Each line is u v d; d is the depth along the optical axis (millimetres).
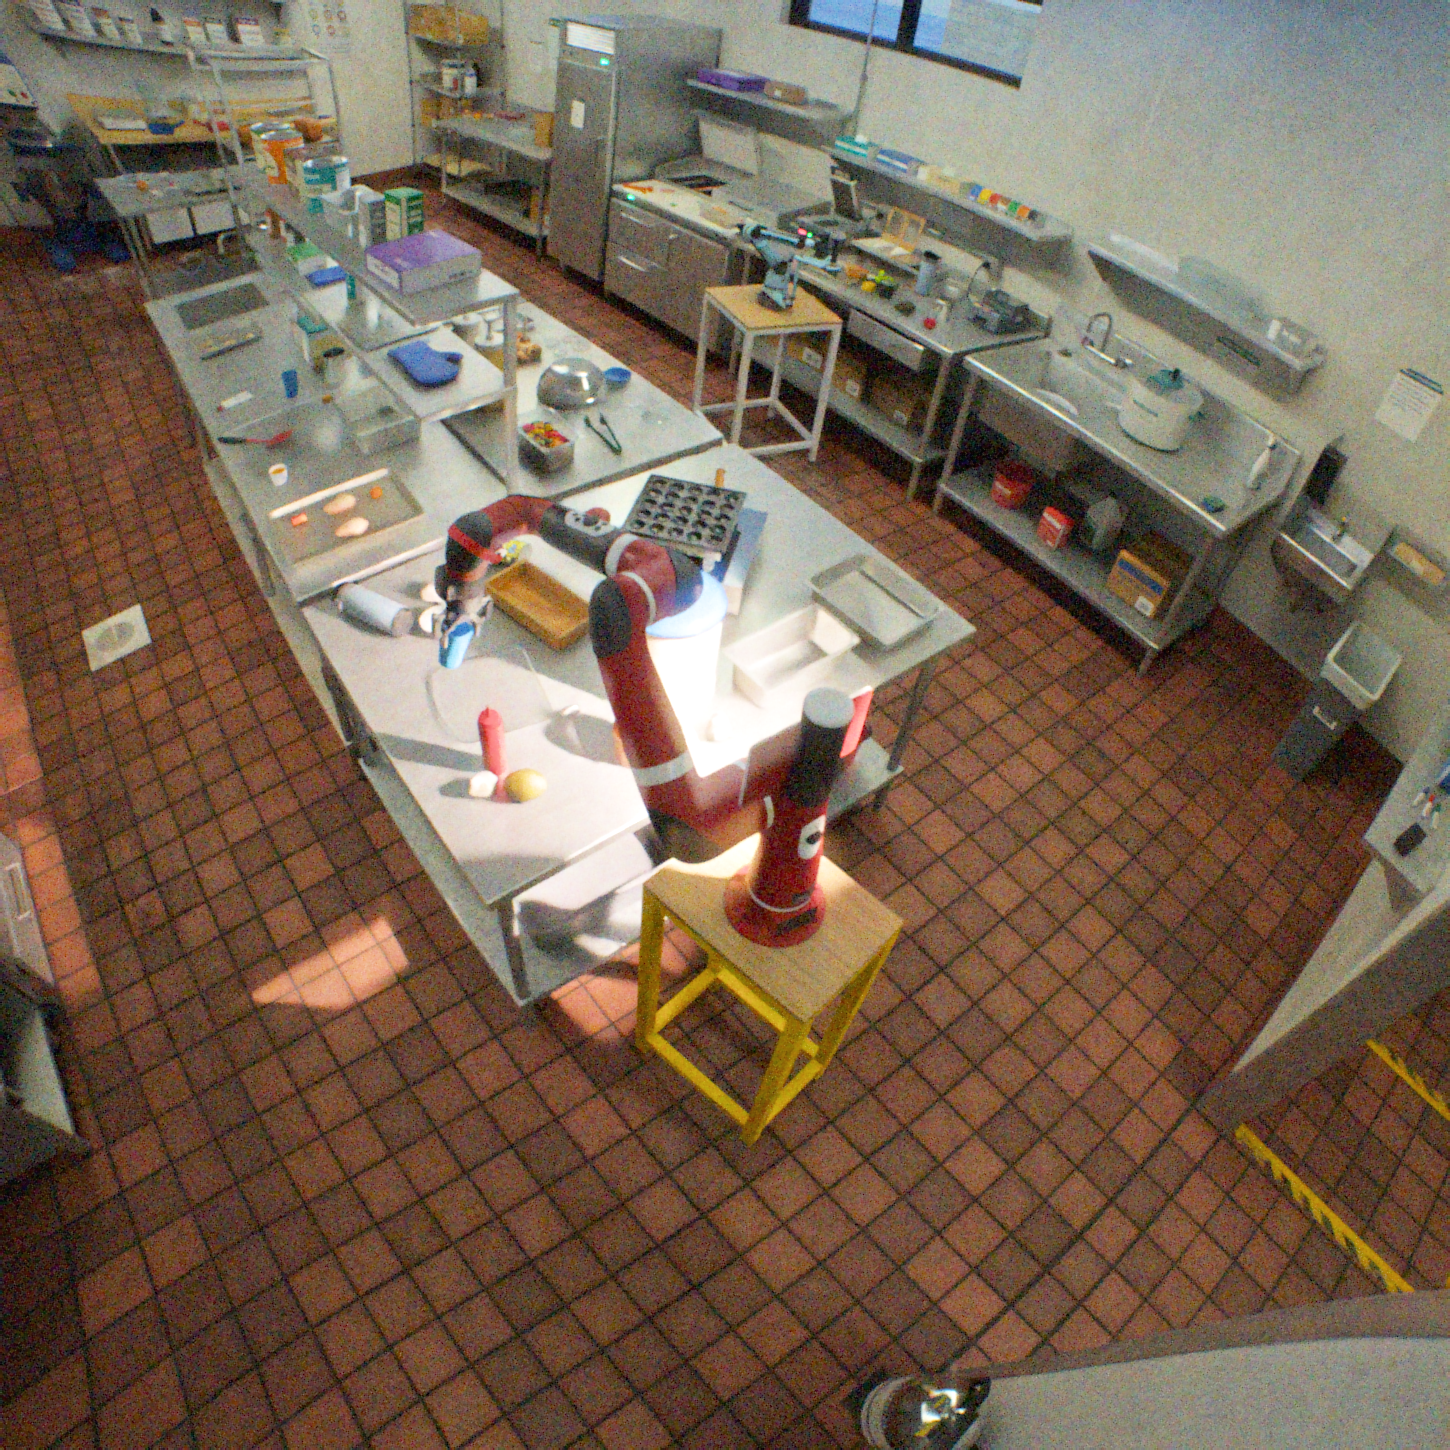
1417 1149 2575
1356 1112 2656
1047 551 4157
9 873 2382
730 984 2651
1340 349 3116
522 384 3254
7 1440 1724
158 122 5747
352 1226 2116
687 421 3182
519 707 2233
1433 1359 702
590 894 2657
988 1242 2326
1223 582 3997
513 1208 2246
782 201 4797
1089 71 3314
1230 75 2918
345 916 2750
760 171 5045
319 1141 2258
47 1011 2259
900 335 4086
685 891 1926
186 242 6290
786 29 4393
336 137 4666
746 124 4777
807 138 4748
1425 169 2621
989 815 3357
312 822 2955
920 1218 2365
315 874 2828
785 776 1590
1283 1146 2563
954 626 2630
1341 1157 2541
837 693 1495
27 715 3031
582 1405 1906
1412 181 2657
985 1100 2630
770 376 5324
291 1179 2166
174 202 4686
